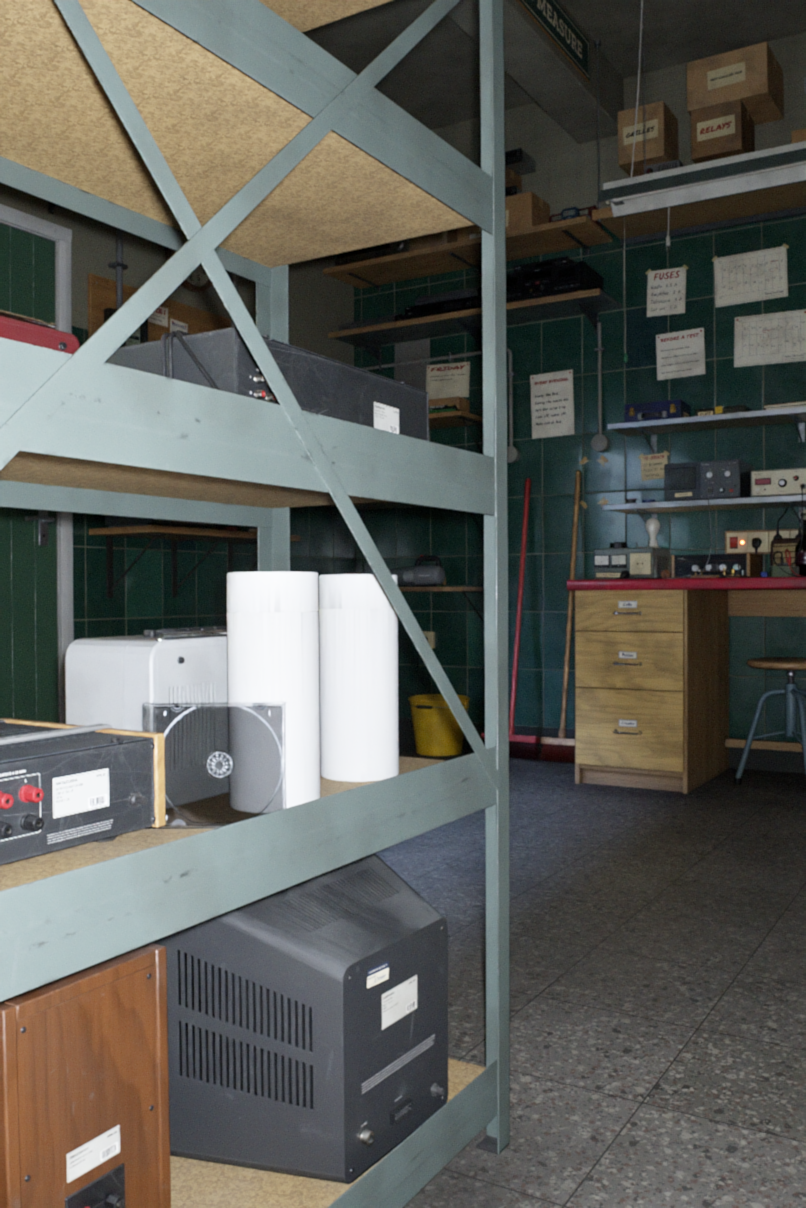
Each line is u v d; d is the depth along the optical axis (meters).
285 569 1.578
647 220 4.336
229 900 0.906
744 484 4.104
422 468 1.195
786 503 4.063
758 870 2.762
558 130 4.738
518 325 4.860
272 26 0.955
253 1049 1.132
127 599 3.997
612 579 3.916
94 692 1.123
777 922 2.324
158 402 0.831
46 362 0.735
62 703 3.713
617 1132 1.421
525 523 4.793
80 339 3.793
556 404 4.761
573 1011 1.842
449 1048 1.695
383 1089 1.168
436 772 1.224
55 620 3.698
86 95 1.022
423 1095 1.240
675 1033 1.743
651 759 3.874
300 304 4.948
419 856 2.949
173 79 0.993
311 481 1.010
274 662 1.090
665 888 2.606
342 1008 1.102
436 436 5.096
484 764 1.326
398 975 1.194
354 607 1.270
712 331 4.389
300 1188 1.119
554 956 2.125
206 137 1.123
